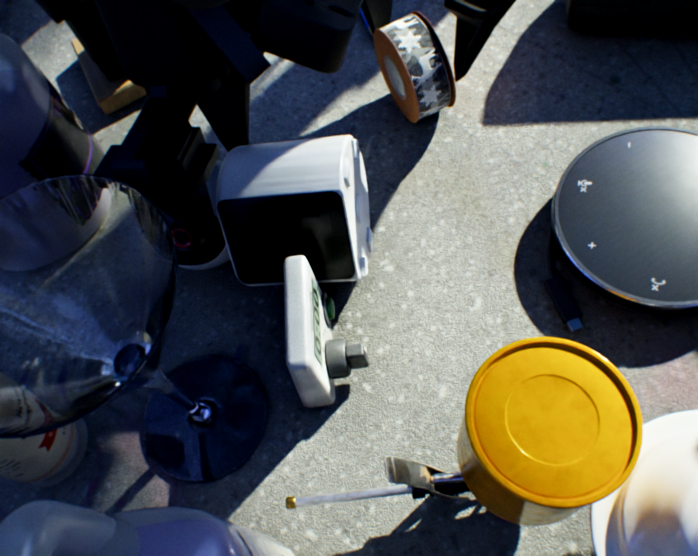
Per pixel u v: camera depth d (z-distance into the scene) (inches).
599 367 10.69
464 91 20.03
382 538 15.11
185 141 12.97
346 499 14.45
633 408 10.32
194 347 18.02
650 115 18.52
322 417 16.56
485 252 17.66
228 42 12.56
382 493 14.42
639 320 16.16
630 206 16.31
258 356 17.57
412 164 19.26
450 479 13.76
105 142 21.77
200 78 13.55
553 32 20.36
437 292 17.42
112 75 21.69
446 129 19.56
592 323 16.34
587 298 16.63
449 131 19.51
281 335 17.71
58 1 19.03
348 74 21.13
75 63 23.63
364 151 19.76
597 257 16.04
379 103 20.42
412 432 16.00
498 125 19.29
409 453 15.81
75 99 22.86
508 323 16.72
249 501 16.01
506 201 18.19
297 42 12.57
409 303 17.44
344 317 17.60
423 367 16.64
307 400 16.03
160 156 12.77
